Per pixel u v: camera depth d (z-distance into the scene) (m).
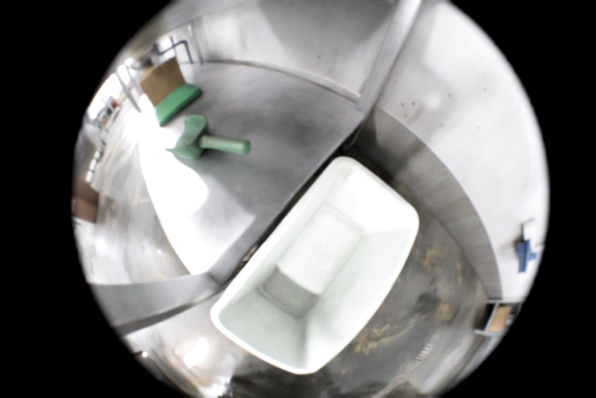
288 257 0.421
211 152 0.272
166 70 0.231
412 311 0.369
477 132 0.168
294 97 0.359
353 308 0.221
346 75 0.342
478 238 0.336
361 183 0.301
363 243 0.408
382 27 0.139
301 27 0.234
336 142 0.310
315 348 0.181
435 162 0.360
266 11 0.179
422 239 0.485
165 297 0.068
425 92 0.226
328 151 0.299
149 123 0.300
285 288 0.385
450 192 0.377
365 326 0.351
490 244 0.267
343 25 0.184
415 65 0.184
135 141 0.503
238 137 0.291
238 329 0.165
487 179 0.206
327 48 0.282
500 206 0.179
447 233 0.508
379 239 0.342
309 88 0.386
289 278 0.398
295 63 0.389
